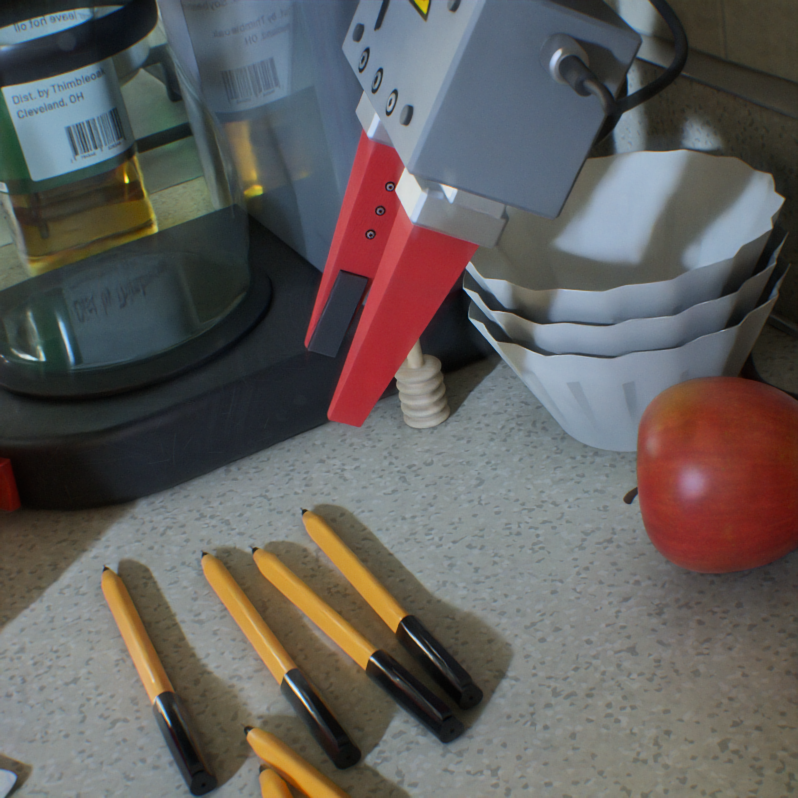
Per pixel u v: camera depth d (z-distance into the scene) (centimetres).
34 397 65.8
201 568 59.1
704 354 56.0
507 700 49.6
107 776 50.0
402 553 57.5
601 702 48.7
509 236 63.1
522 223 63.5
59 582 60.0
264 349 65.8
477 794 46.3
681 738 46.7
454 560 56.5
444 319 66.9
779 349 65.1
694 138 67.5
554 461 60.9
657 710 48.0
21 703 54.0
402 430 65.0
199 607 56.9
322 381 65.3
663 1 45.3
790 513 49.5
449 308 66.9
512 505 58.9
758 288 56.5
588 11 42.5
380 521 59.6
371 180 51.2
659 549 51.5
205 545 60.4
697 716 47.4
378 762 48.2
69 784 50.0
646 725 47.5
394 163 51.1
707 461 49.2
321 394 65.6
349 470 63.1
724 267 54.3
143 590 58.5
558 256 64.2
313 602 54.6
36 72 59.6
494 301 59.5
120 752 50.9
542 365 57.0
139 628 55.2
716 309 55.0
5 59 59.2
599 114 43.3
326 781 46.8
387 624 54.1
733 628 50.6
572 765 46.6
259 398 64.2
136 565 60.1
